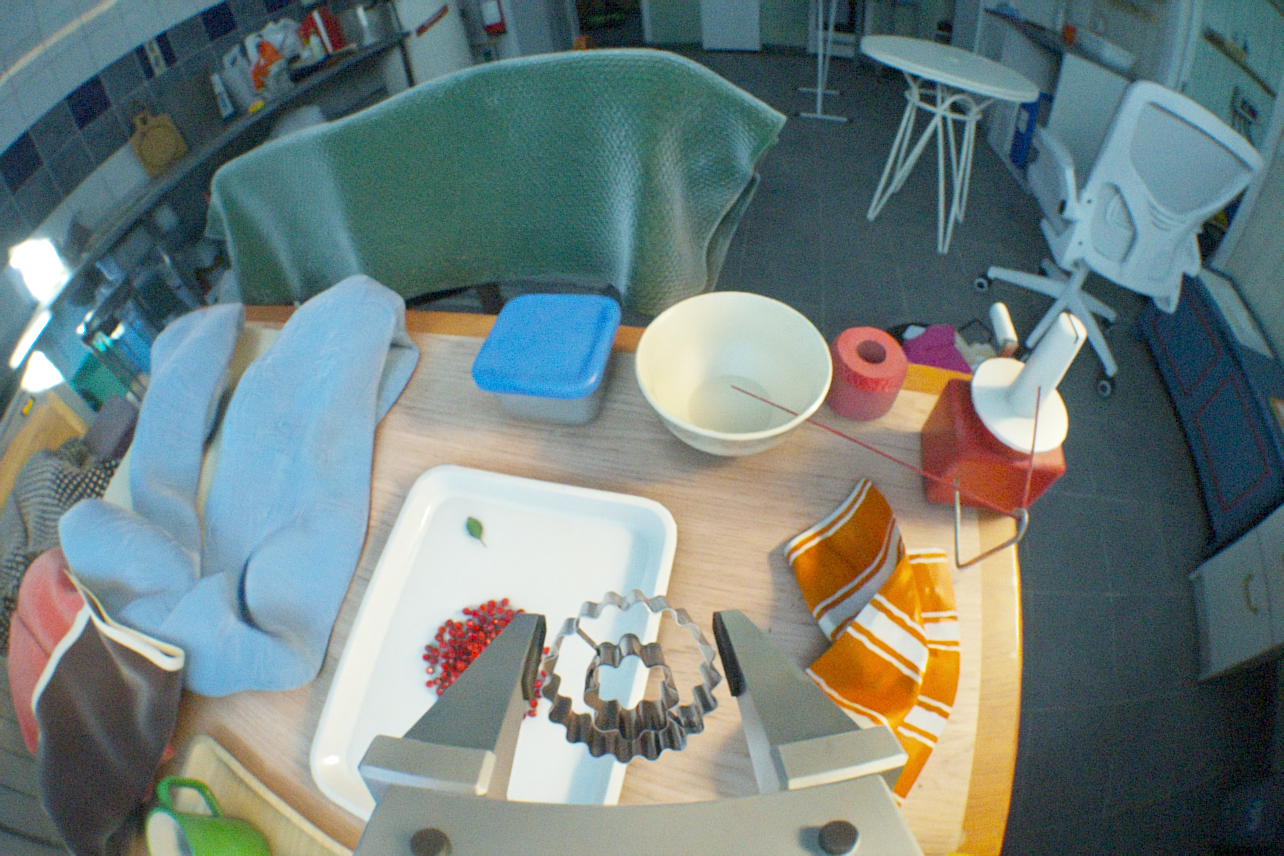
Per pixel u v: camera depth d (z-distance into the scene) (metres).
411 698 0.312
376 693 0.314
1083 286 1.502
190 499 0.368
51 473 0.345
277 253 0.783
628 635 0.132
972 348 1.218
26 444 0.413
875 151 2.261
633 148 0.586
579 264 0.779
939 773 0.237
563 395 0.400
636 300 0.704
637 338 0.516
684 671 0.315
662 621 0.339
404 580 0.373
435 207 0.711
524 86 0.589
